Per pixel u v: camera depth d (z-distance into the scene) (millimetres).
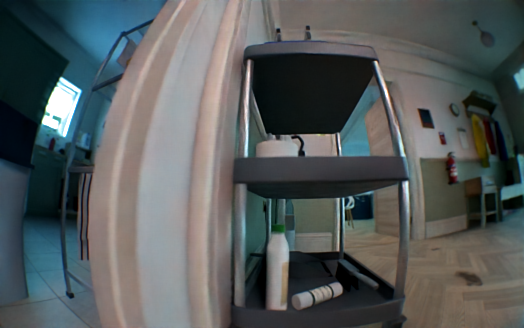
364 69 478
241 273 352
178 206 289
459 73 1882
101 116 2554
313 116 811
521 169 1042
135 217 191
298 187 447
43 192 1219
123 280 173
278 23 2082
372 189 517
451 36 1475
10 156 191
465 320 210
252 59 479
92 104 2402
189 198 326
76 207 1863
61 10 888
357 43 2170
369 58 429
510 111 1401
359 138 6168
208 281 289
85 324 238
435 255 913
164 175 254
